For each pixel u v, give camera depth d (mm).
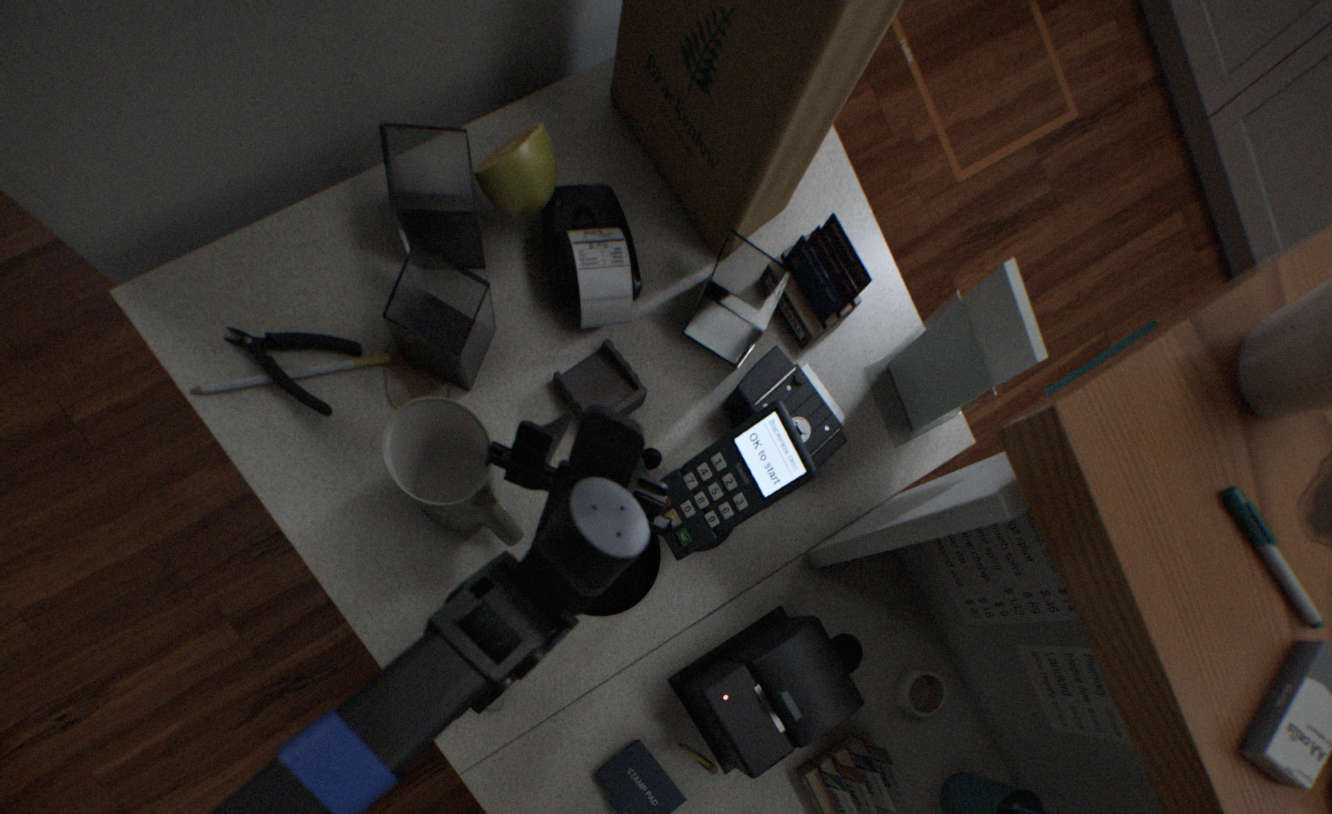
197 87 436
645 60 519
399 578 582
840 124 1392
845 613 693
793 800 699
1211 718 392
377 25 466
